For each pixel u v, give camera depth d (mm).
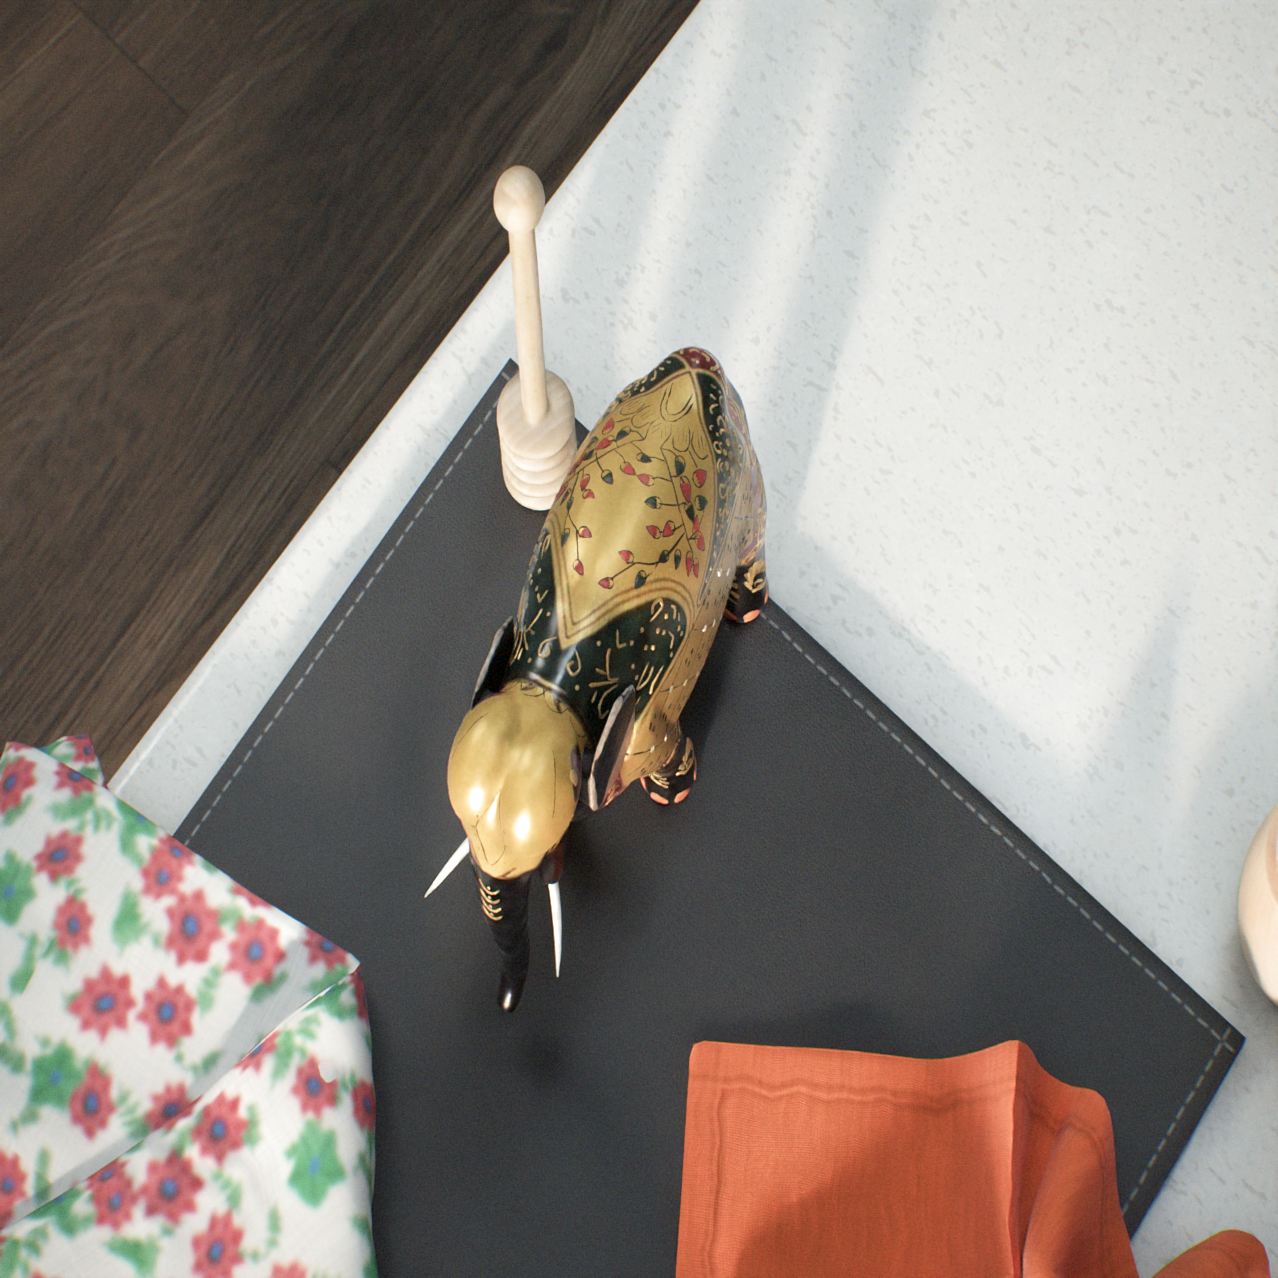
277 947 807
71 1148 790
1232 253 878
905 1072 796
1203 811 824
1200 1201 790
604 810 823
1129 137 891
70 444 1890
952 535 852
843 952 809
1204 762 828
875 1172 788
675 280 880
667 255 882
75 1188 786
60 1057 796
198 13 1988
